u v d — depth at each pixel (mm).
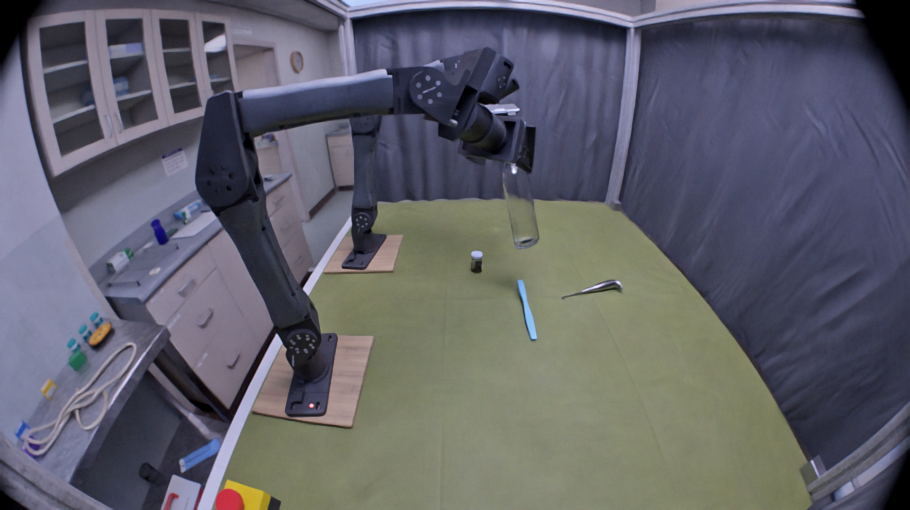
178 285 964
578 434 397
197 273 1085
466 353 547
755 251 442
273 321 381
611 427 397
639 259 784
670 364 478
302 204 3168
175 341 927
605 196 1138
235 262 1369
